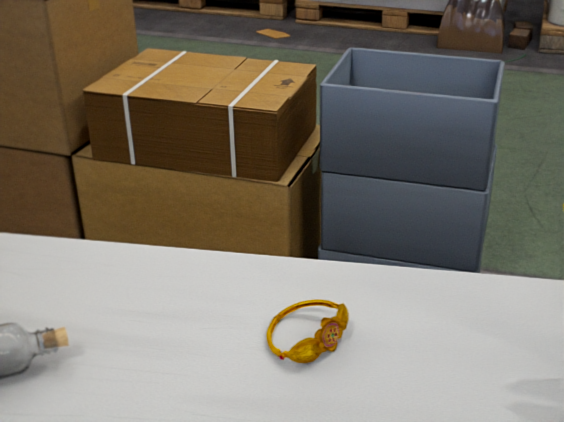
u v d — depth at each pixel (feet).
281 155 6.188
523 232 8.197
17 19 6.053
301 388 1.864
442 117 5.624
